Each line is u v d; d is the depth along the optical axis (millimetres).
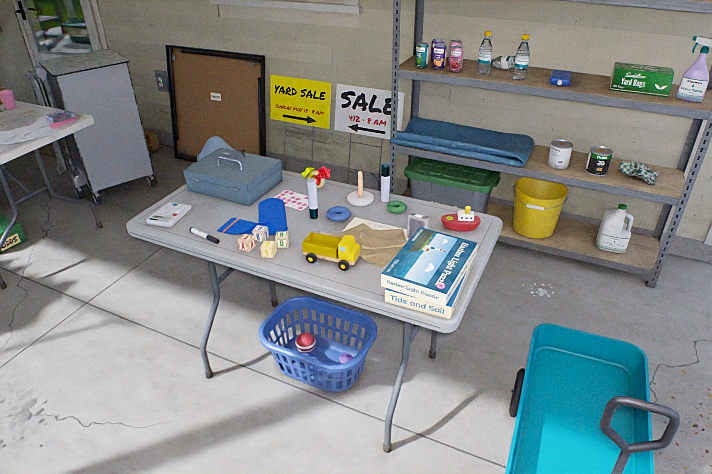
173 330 2428
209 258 1692
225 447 1905
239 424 1990
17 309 2558
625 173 2524
